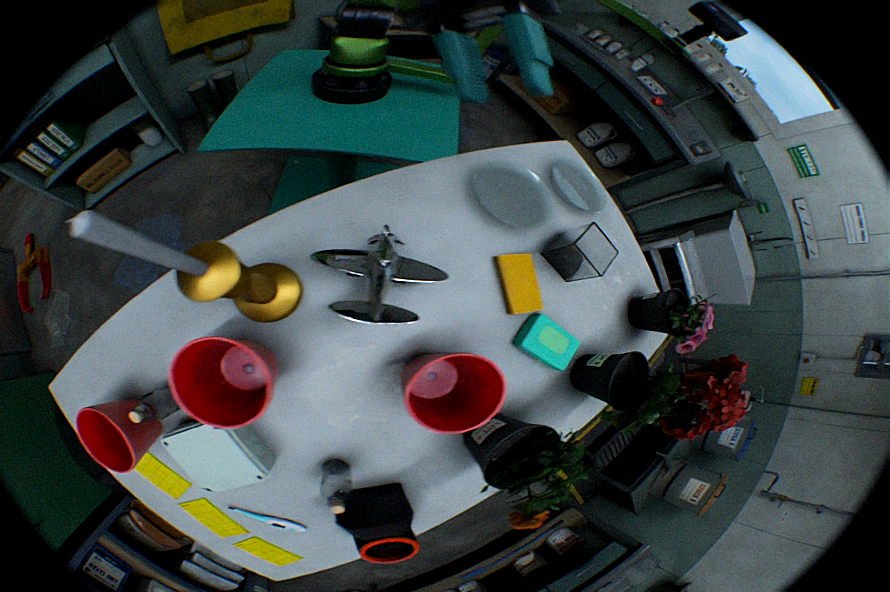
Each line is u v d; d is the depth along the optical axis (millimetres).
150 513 542
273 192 971
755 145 544
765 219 808
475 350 373
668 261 1705
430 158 436
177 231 823
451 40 87
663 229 1568
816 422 627
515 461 275
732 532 535
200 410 188
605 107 1156
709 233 929
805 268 679
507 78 1149
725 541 508
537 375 409
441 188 357
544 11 51
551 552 1275
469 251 370
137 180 687
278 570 249
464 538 1283
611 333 471
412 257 344
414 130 425
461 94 126
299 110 347
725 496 861
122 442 171
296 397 296
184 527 204
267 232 284
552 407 422
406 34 600
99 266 654
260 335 284
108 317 691
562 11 516
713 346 1686
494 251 384
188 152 782
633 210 1648
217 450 212
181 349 175
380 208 330
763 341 1194
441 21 71
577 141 1297
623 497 1489
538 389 411
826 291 564
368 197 324
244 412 216
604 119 1251
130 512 430
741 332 1371
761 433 1065
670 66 524
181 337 247
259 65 637
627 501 1426
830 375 592
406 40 846
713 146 791
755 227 907
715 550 497
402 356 340
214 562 575
